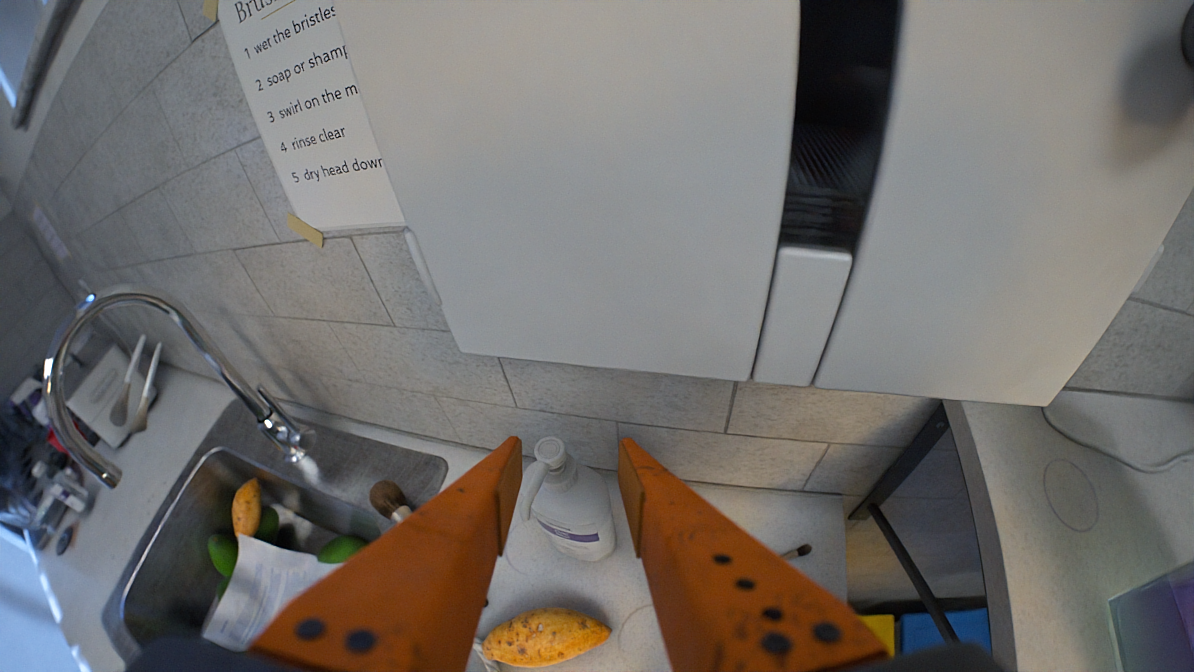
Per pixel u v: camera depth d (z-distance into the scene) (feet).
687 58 0.269
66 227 1.503
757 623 0.167
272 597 1.670
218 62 0.657
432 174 0.396
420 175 0.400
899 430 1.003
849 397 0.968
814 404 1.019
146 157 0.923
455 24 0.281
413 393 1.487
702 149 0.319
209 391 2.150
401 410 1.617
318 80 0.679
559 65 0.295
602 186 0.368
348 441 1.742
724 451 1.265
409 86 0.329
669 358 0.504
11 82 0.761
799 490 1.338
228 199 0.992
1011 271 0.288
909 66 0.215
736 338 0.455
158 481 1.650
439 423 1.602
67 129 0.871
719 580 0.209
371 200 0.889
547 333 0.526
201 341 1.203
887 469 1.142
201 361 2.078
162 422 1.999
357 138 0.773
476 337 0.566
